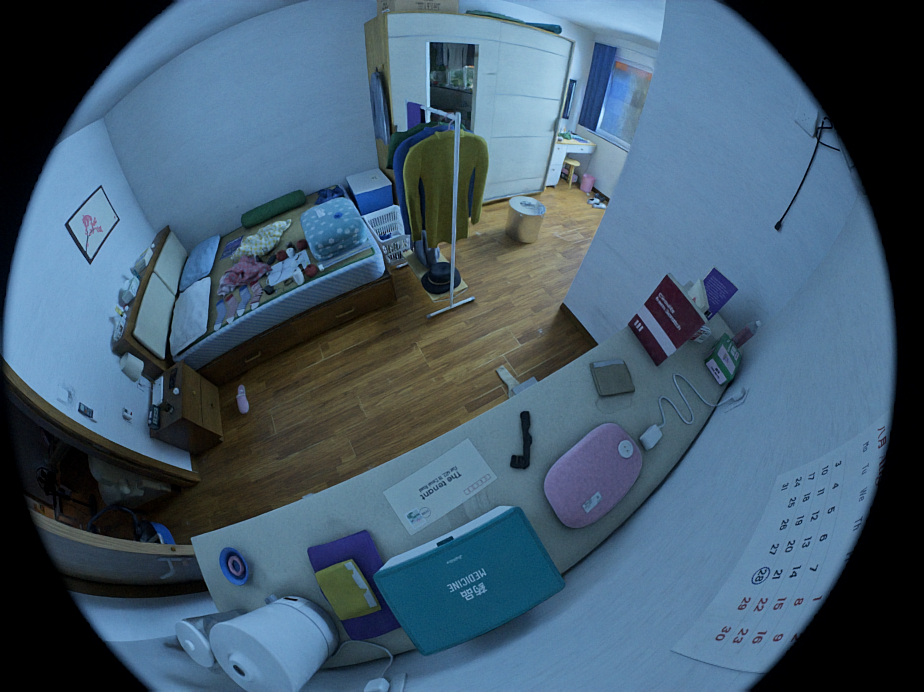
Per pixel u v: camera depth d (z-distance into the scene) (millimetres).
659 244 1140
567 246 2653
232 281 1626
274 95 1310
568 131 2940
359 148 2227
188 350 1386
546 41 1308
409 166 1118
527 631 302
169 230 1557
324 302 1821
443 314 2156
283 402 1766
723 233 753
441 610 310
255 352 1758
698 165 692
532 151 2545
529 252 2563
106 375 748
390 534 487
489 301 2230
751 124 298
